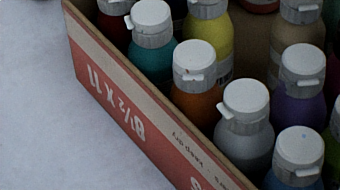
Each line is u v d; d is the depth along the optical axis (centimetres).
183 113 43.5
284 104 41.9
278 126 43.0
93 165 49.9
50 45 58.5
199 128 43.9
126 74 45.2
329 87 43.9
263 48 54.6
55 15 60.8
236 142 40.3
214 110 43.4
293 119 42.0
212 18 46.2
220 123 41.4
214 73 41.9
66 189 48.9
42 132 52.5
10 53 58.4
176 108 41.6
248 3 56.5
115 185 48.6
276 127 43.2
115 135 51.4
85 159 50.4
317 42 45.7
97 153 50.6
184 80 41.1
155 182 48.3
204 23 46.7
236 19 57.0
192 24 47.3
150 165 49.3
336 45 42.2
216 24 46.7
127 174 49.0
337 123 37.9
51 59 57.4
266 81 52.3
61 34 59.2
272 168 38.7
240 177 37.9
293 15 44.6
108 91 50.0
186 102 43.0
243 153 40.4
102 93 51.4
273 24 47.0
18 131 52.8
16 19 61.1
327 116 45.6
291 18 44.9
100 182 48.9
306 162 35.7
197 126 43.7
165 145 45.2
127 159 49.9
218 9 45.8
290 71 39.9
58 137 52.0
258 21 56.6
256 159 40.6
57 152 51.1
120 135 51.4
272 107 43.0
